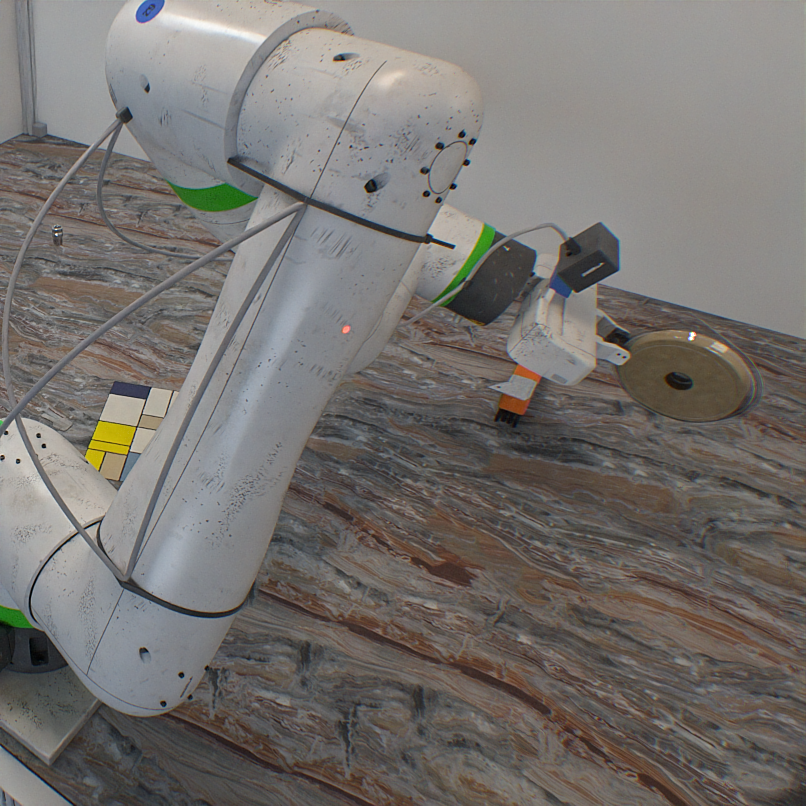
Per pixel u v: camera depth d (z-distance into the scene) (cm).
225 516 55.0
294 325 49.8
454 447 110.1
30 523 68.2
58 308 141.7
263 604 91.5
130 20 58.5
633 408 114.8
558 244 141.5
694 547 95.2
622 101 125.3
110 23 177.5
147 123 59.2
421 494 103.6
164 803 74.8
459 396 118.5
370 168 45.6
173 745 79.1
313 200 46.9
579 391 118.2
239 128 52.2
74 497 68.8
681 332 85.5
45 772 77.5
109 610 59.9
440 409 116.4
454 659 85.1
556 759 76.4
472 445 110.3
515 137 137.4
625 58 122.3
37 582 66.7
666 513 99.4
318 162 47.1
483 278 88.7
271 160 50.8
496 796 74.0
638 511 99.9
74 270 151.8
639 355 89.1
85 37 183.6
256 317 50.9
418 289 92.7
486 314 90.7
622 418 113.2
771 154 117.1
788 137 114.9
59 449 74.6
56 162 191.7
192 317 137.7
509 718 79.8
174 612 57.6
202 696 83.0
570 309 89.8
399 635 87.6
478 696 81.7
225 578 56.9
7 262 155.2
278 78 49.5
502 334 130.0
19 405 51.8
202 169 58.1
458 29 134.7
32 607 68.0
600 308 134.6
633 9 118.8
